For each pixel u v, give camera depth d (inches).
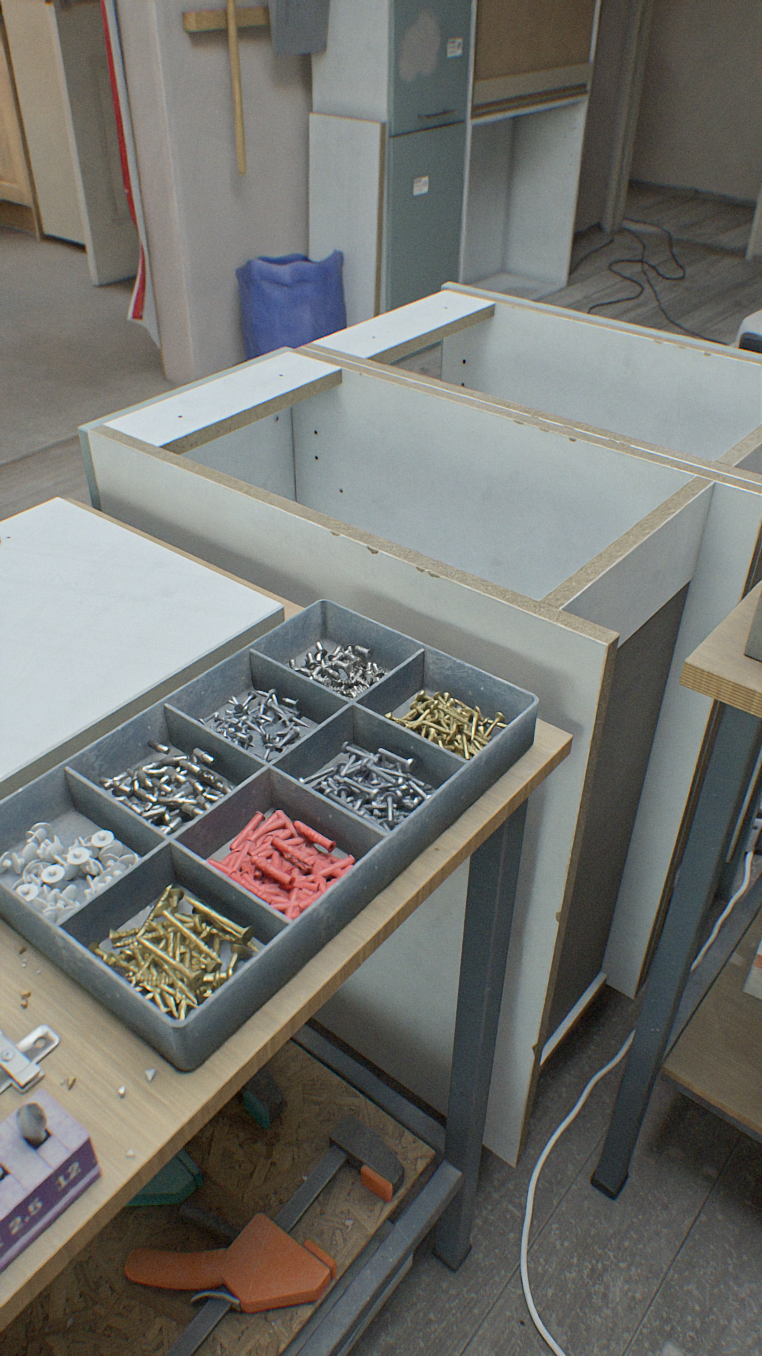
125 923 22.58
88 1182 17.91
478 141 153.43
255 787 24.55
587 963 48.37
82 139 154.10
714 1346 43.84
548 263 166.36
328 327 125.89
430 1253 46.80
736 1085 42.56
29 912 21.07
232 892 21.85
